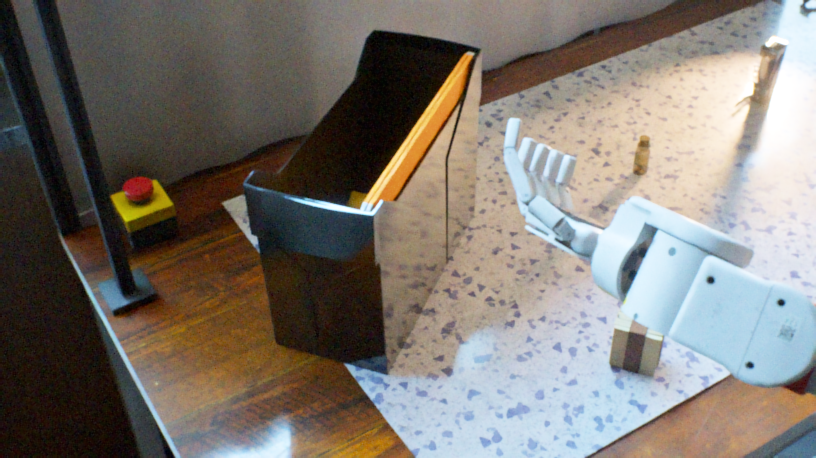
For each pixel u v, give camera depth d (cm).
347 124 126.8
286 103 151.6
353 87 125.2
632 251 89.3
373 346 114.1
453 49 126.0
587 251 88.8
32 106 125.5
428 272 123.9
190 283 130.2
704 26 180.0
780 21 180.9
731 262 83.9
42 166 130.2
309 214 101.5
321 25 145.8
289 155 152.0
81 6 125.2
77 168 136.9
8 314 154.5
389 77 130.6
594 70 169.0
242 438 110.5
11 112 139.1
